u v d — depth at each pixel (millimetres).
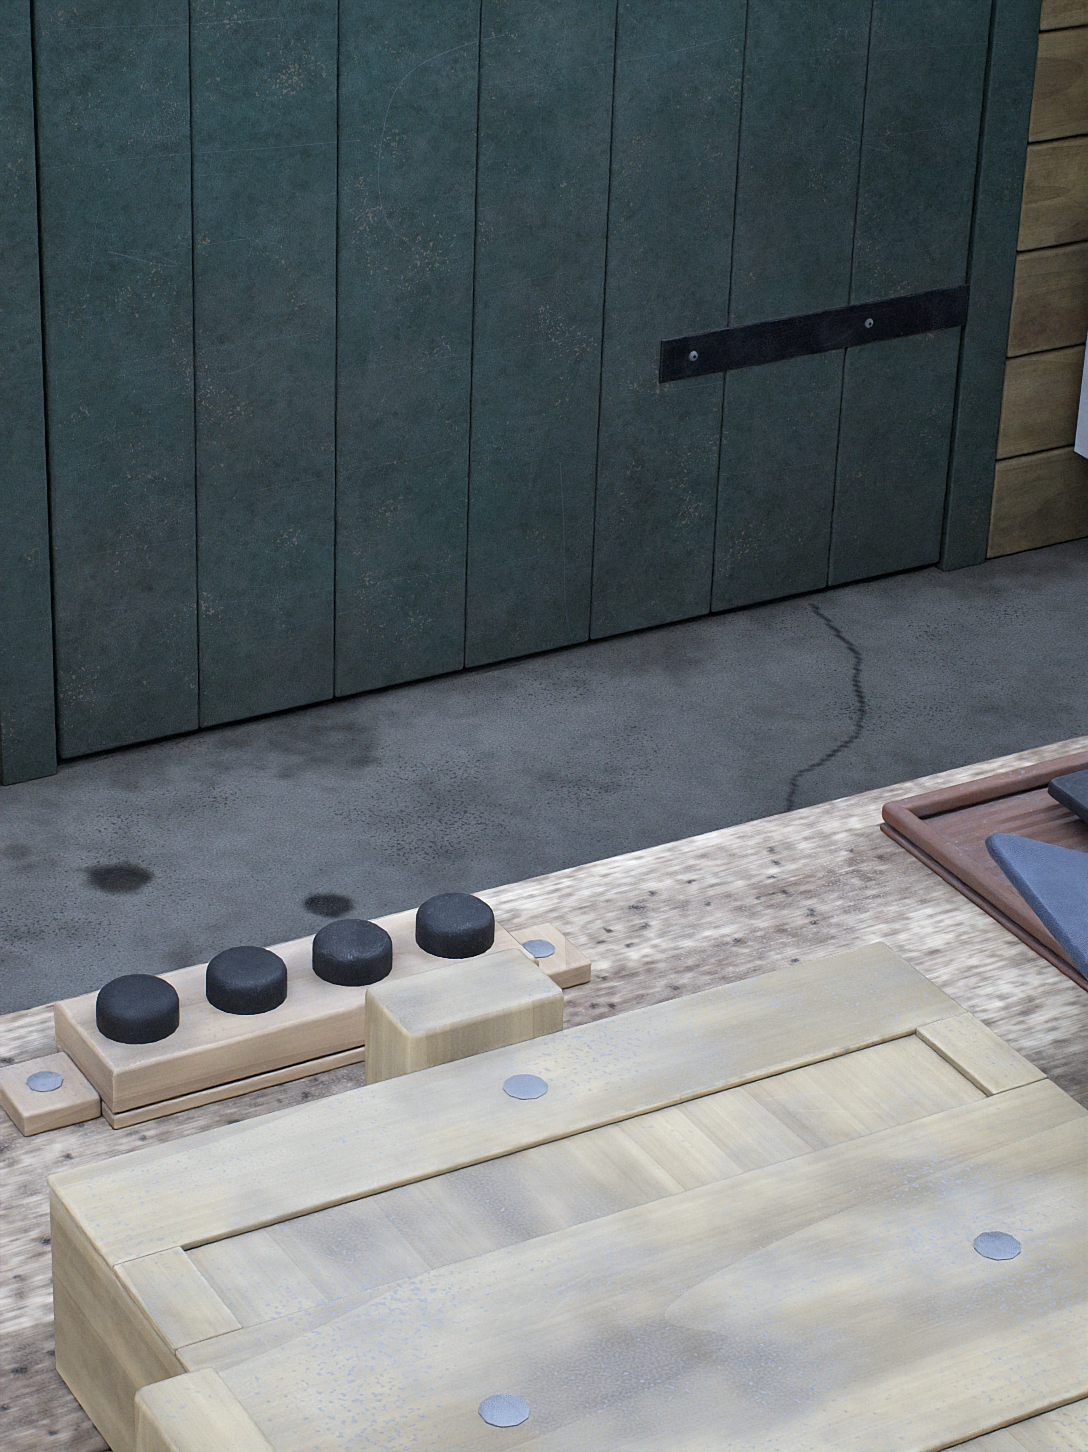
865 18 2790
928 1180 672
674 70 2721
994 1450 606
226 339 2625
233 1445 583
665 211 2773
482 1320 630
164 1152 672
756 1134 687
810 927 842
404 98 2612
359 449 2726
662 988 816
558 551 2864
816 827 885
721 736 2804
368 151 2616
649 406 2847
